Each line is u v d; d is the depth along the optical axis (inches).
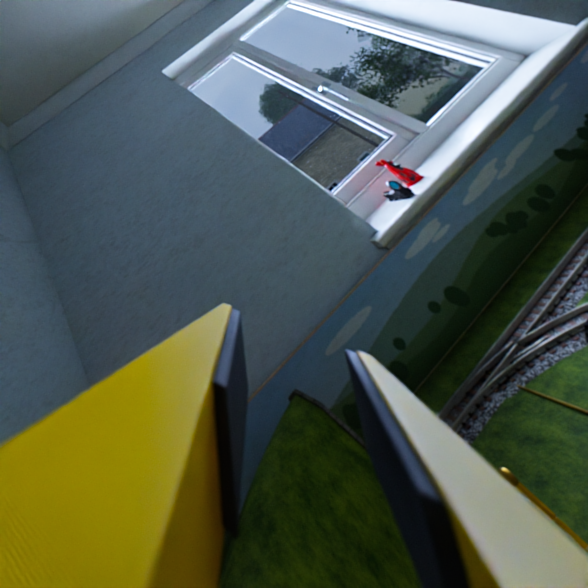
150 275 33.16
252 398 23.93
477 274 24.05
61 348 28.62
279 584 12.33
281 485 15.62
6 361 21.33
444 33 45.72
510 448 15.05
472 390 18.44
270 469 16.67
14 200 42.27
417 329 23.26
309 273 28.50
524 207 25.62
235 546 14.18
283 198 33.54
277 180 35.02
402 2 47.91
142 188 40.41
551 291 19.89
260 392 23.98
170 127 45.43
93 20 49.96
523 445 14.78
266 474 16.53
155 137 45.19
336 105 45.18
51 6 43.06
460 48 43.71
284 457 16.85
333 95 46.07
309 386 23.29
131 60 59.46
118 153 45.65
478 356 20.11
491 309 22.29
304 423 17.98
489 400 17.31
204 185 37.69
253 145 38.89
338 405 22.20
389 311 24.41
